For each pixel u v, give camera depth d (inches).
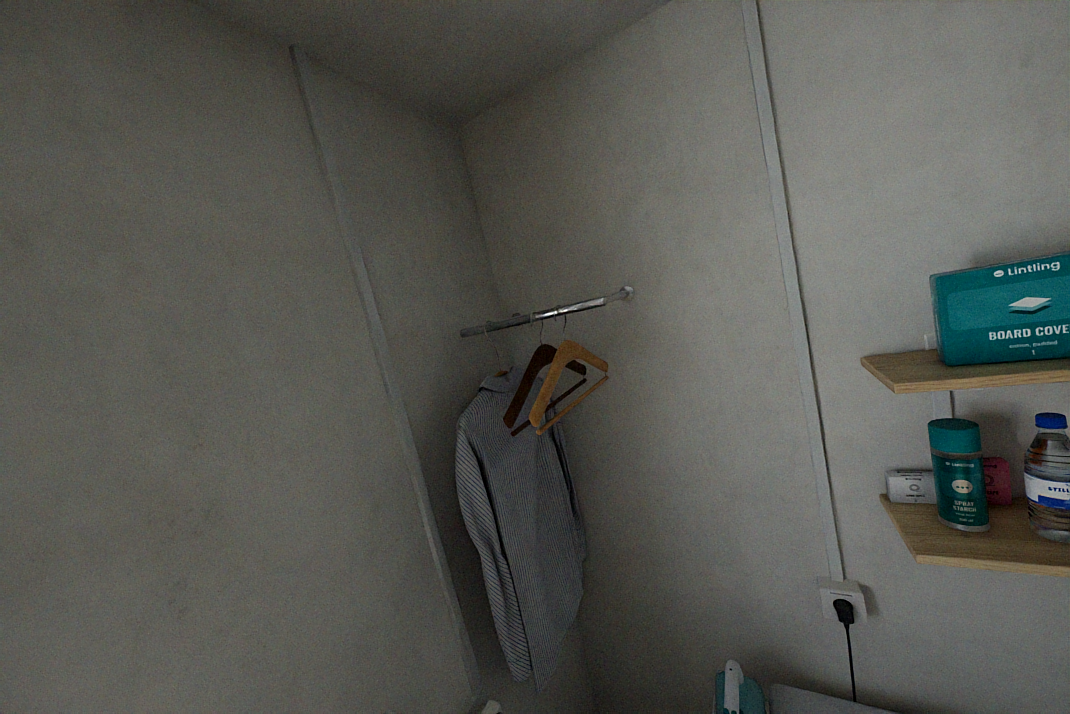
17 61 17.93
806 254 33.97
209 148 24.16
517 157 44.75
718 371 39.41
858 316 33.18
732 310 37.63
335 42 30.30
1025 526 27.62
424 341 37.60
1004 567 25.37
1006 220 28.04
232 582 22.00
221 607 21.42
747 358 37.90
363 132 34.86
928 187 29.55
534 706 44.11
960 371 25.50
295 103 29.58
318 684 25.07
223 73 25.49
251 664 22.20
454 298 42.41
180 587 20.10
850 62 30.12
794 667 42.14
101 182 19.76
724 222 36.38
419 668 31.77
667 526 45.68
